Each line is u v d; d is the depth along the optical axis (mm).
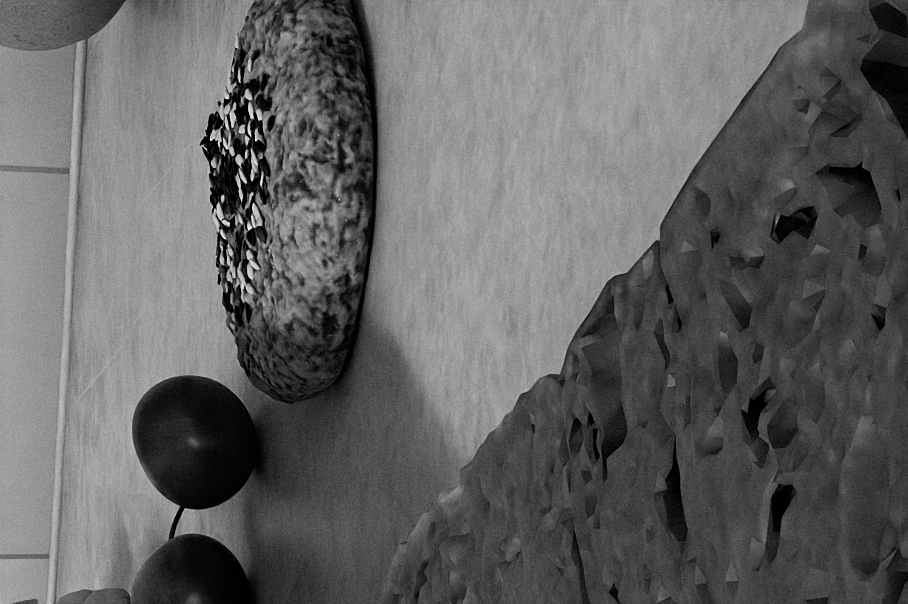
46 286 695
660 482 173
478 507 220
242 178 334
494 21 257
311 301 317
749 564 153
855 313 140
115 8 537
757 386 154
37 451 723
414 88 292
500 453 213
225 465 389
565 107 232
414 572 240
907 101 136
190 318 472
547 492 200
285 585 374
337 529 336
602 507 184
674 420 171
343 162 309
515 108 249
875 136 136
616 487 182
